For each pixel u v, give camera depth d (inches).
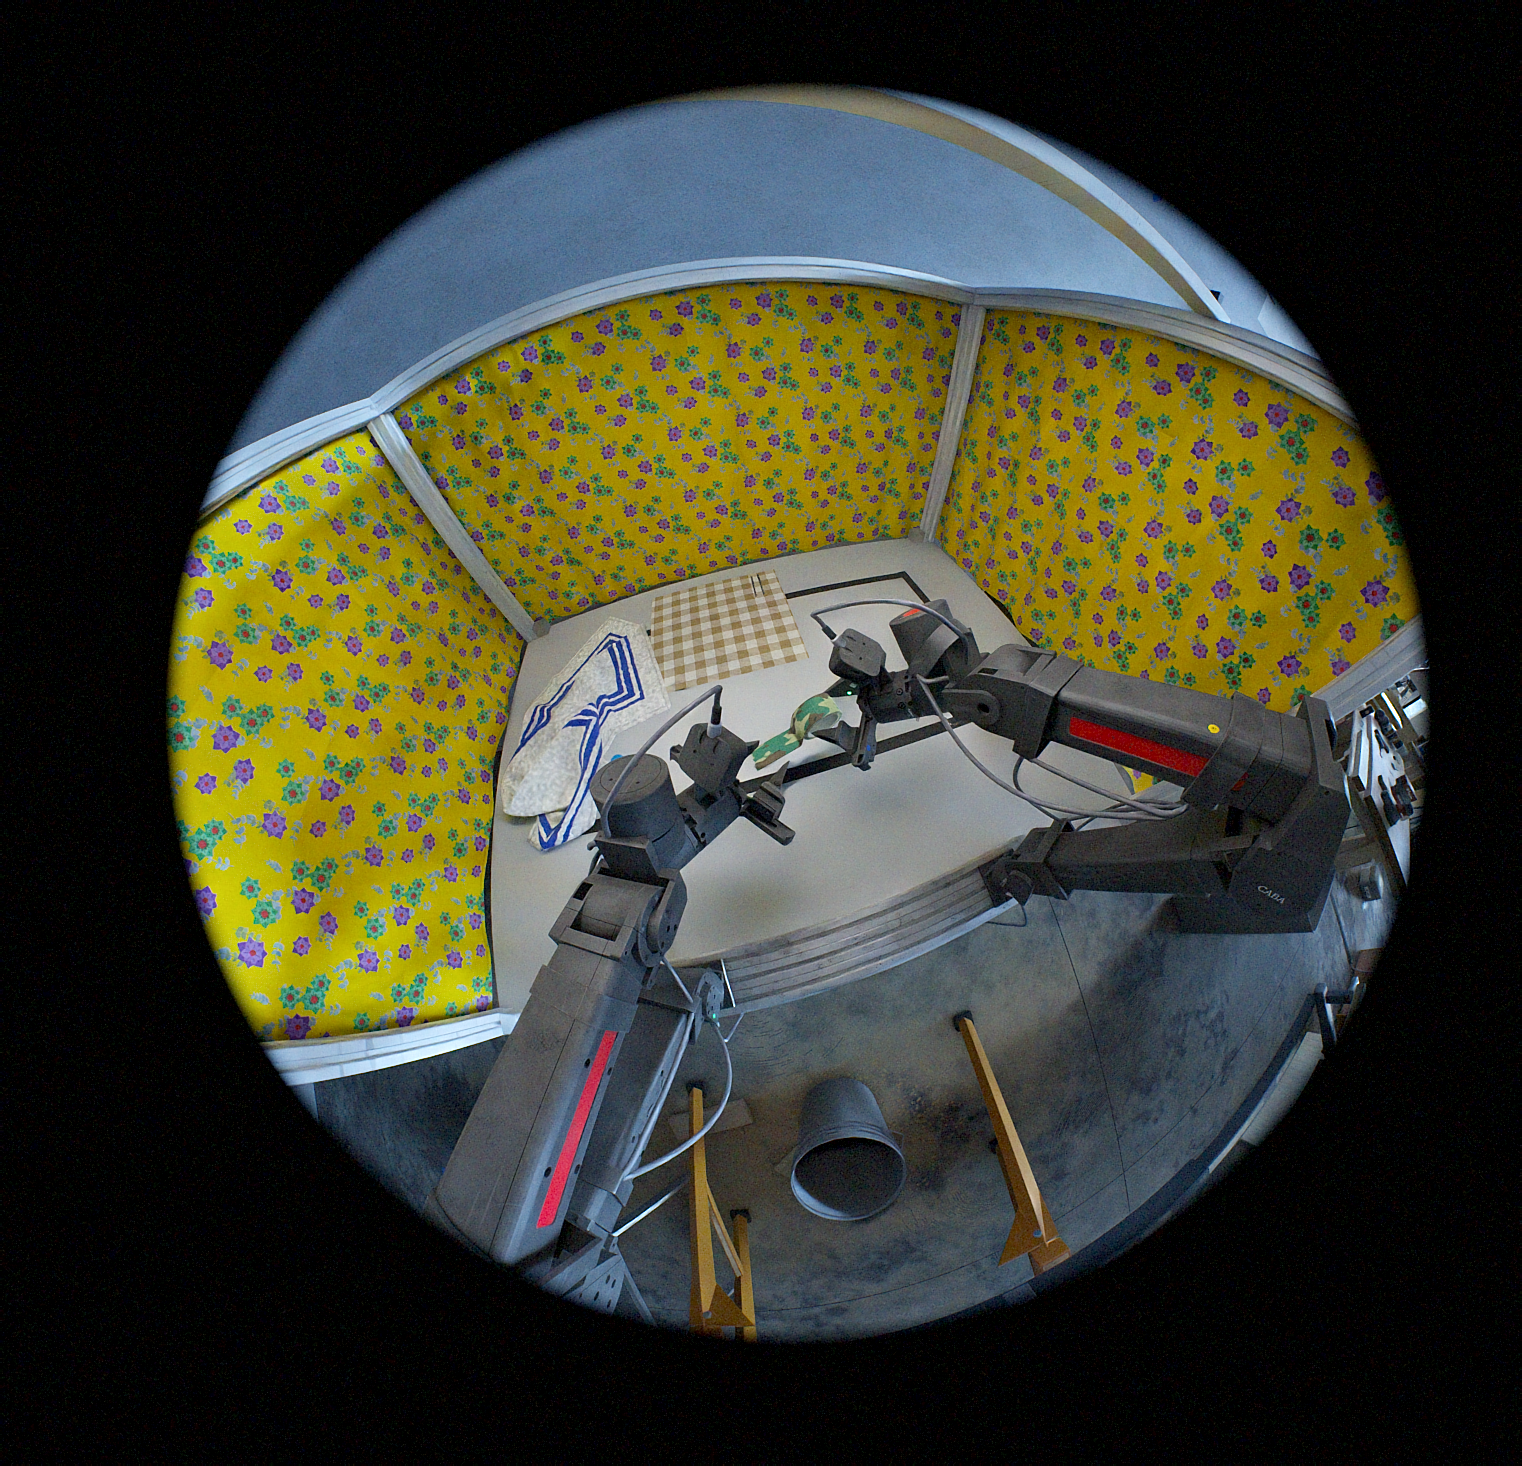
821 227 10.61
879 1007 34.39
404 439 10.45
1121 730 6.08
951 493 30.91
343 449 6.52
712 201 7.72
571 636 29.90
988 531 27.92
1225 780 3.82
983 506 26.75
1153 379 7.76
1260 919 17.59
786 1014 34.46
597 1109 3.56
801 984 14.11
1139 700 5.79
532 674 27.46
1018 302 10.70
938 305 14.71
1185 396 6.83
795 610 29.79
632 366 15.23
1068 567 20.53
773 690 25.10
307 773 6.30
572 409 16.14
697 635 28.58
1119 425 11.37
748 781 21.34
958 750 21.89
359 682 10.42
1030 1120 21.32
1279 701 7.56
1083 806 18.90
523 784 18.80
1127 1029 25.41
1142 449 11.05
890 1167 16.29
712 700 24.82
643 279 9.68
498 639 25.42
